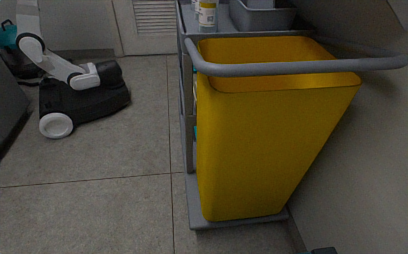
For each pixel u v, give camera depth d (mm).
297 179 763
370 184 628
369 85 609
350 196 705
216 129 550
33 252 1048
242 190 771
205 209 877
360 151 655
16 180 1330
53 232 1115
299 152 650
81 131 1640
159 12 2254
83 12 2157
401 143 533
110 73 1676
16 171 1377
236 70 383
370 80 605
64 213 1188
